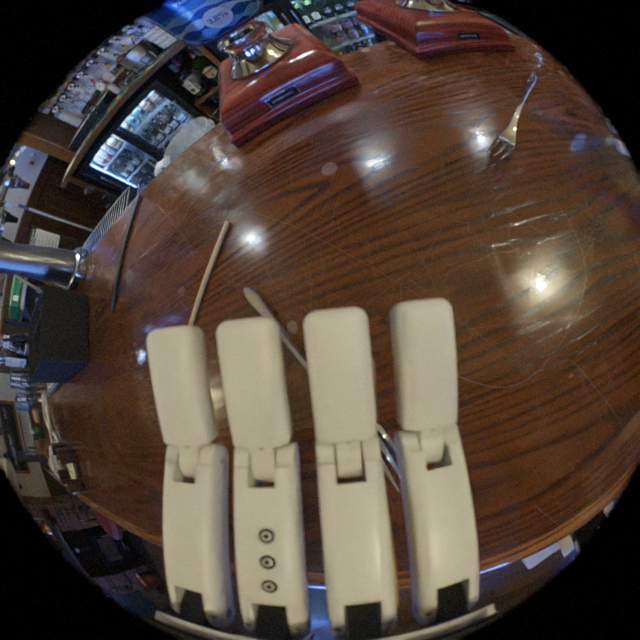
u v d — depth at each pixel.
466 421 0.159
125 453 0.311
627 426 0.094
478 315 0.165
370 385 0.057
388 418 0.181
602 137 0.108
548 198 0.147
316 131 0.238
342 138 0.225
